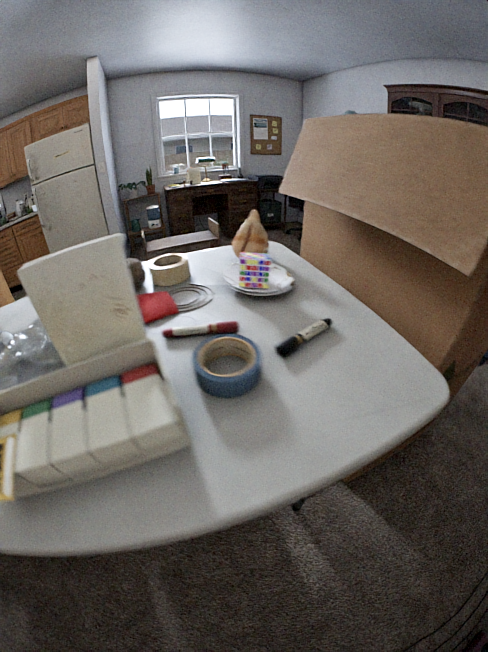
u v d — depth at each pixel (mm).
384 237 479
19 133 1428
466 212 235
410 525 703
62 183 1835
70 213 2074
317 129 500
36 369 389
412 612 417
